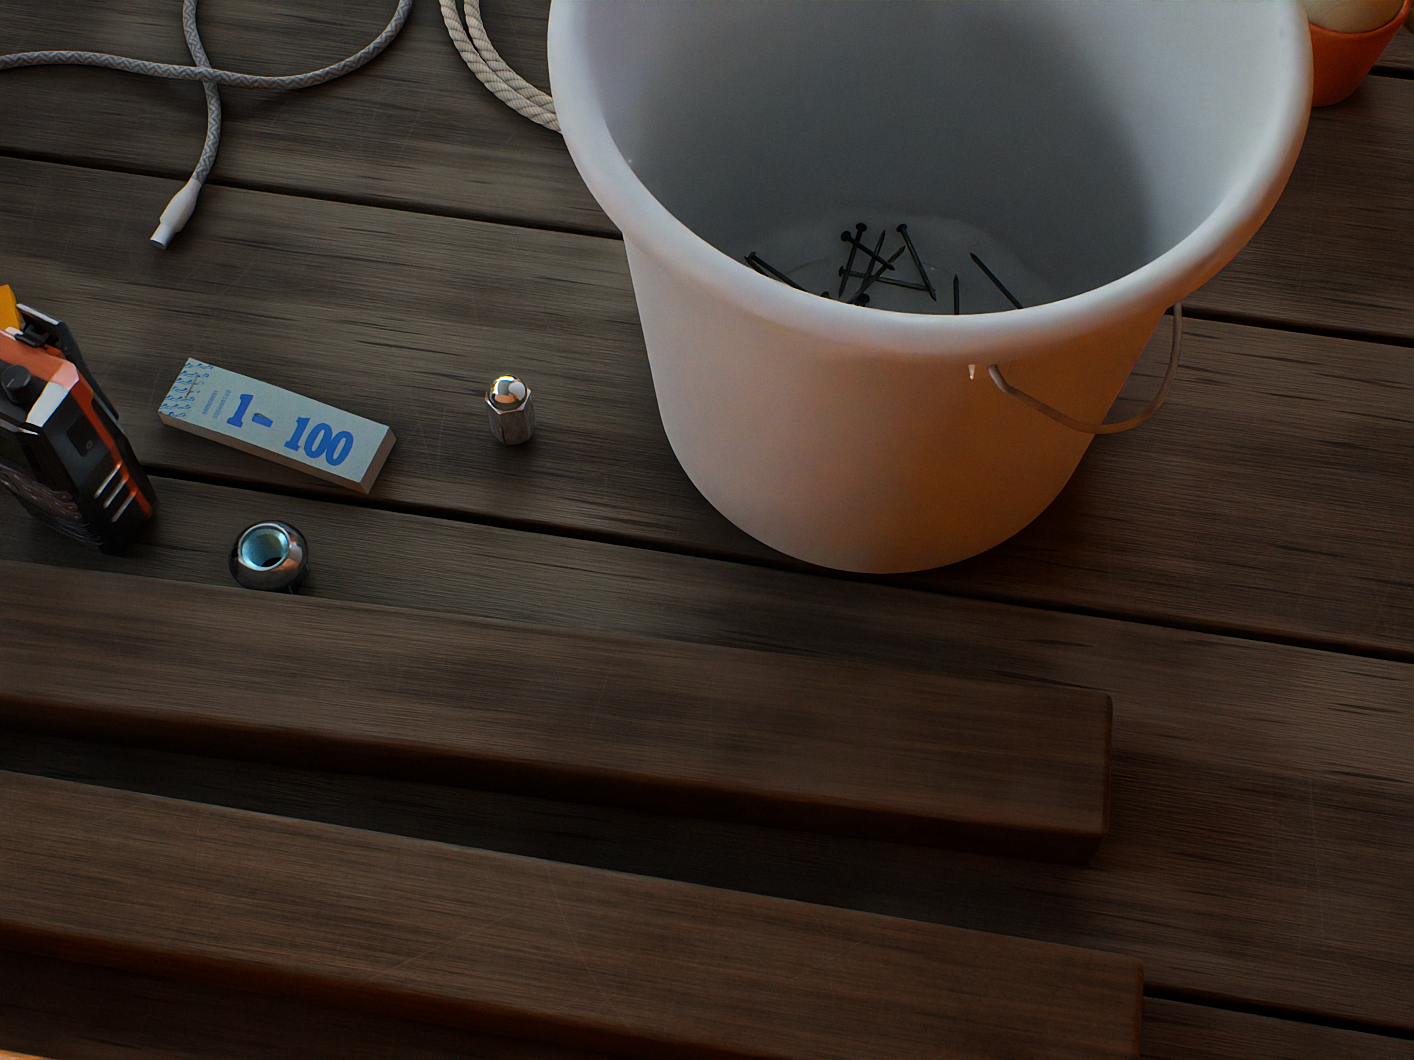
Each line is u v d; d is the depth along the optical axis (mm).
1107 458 963
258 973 801
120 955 816
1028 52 898
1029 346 672
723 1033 784
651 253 695
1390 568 933
